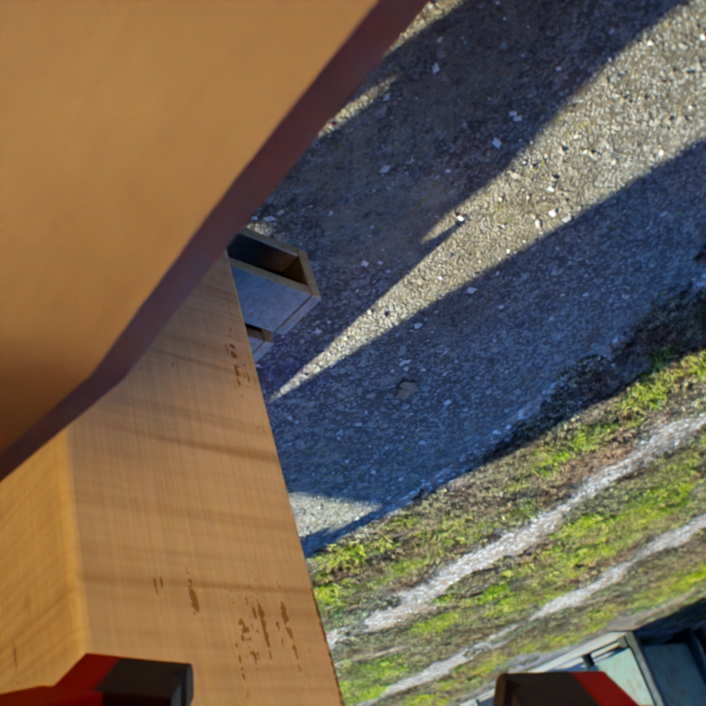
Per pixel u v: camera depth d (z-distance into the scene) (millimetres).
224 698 223
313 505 2799
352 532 3061
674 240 2115
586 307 2260
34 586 234
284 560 275
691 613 6109
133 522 243
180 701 98
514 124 1658
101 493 242
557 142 1728
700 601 5854
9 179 50
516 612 4560
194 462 277
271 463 302
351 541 3120
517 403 2592
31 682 222
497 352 2326
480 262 1989
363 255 1865
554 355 2419
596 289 2203
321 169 1632
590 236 2013
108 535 234
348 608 3722
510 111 1627
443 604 4056
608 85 1629
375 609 3858
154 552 241
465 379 2397
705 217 2069
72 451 245
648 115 1725
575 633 5408
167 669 102
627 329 2412
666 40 1564
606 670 6006
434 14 1402
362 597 3666
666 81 1655
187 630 231
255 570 263
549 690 99
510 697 102
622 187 1896
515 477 3037
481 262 1990
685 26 1544
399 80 1502
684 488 3675
